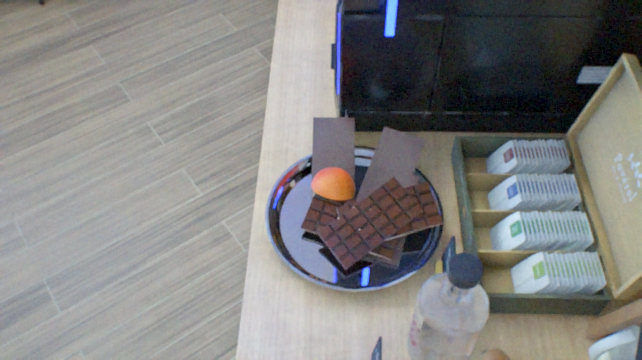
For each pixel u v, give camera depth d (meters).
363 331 0.909
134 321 1.920
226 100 2.545
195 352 1.853
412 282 0.960
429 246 0.981
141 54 2.739
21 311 1.946
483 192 1.063
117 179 2.284
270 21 2.880
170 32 2.836
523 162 1.028
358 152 1.108
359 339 0.901
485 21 0.945
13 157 2.359
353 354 0.887
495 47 0.984
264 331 0.911
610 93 0.972
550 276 0.890
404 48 0.991
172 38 2.808
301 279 0.966
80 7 2.968
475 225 1.013
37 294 1.984
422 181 1.061
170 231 2.133
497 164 1.067
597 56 0.992
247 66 2.679
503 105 1.085
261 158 1.126
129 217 2.173
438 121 1.121
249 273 0.973
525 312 0.913
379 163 1.046
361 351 0.889
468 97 1.072
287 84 1.252
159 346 1.866
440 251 0.995
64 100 2.557
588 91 1.053
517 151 1.042
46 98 2.566
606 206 0.945
